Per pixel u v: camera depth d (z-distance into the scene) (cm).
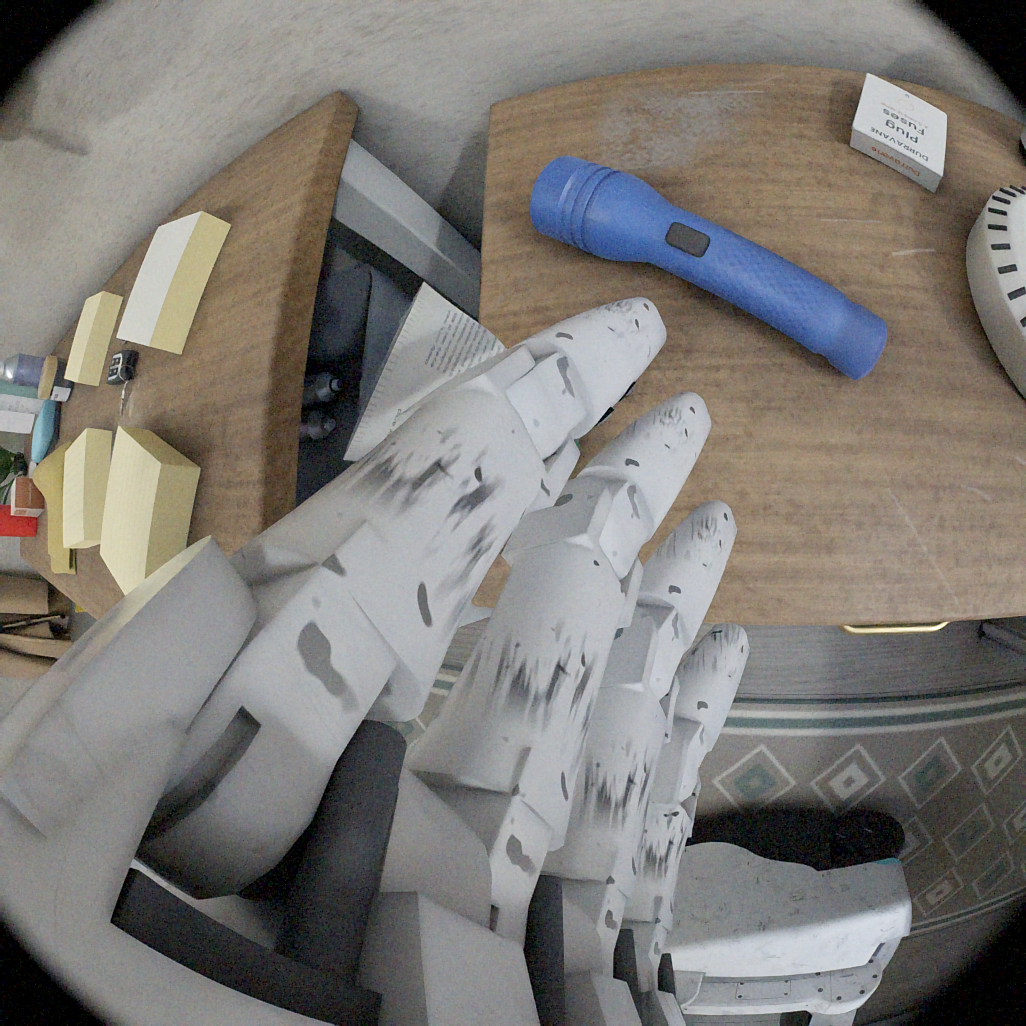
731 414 18.9
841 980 33.3
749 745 81.7
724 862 65.0
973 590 13.6
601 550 5.3
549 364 5.3
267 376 22.7
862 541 16.3
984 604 13.2
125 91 15.9
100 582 34.4
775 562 17.9
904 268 15.0
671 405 7.8
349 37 18.6
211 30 14.0
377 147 31.2
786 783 77.3
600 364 5.7
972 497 13.8
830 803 72.1
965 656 62.3
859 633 21.6
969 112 10.3
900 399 15.5
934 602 14.5
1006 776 50.1
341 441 70.7
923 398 15.0
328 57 20.1
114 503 26.2
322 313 53.8
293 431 24.4
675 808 5.7
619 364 6.0
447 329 13.1
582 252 21.9
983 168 11.1
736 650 7.9
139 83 15.8
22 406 48.4
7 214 20.8
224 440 24.1
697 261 16.7
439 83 24.4
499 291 23.8
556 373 5.4
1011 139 8.8
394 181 32.7
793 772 76.9
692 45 18.5
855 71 14.2
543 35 19.6
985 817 50.6
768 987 39.4
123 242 36.0
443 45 20.5
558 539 5.3
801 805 75.0
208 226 25.0
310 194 23.4
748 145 18.0
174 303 25.5
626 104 20.9
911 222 14.5
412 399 13.4
